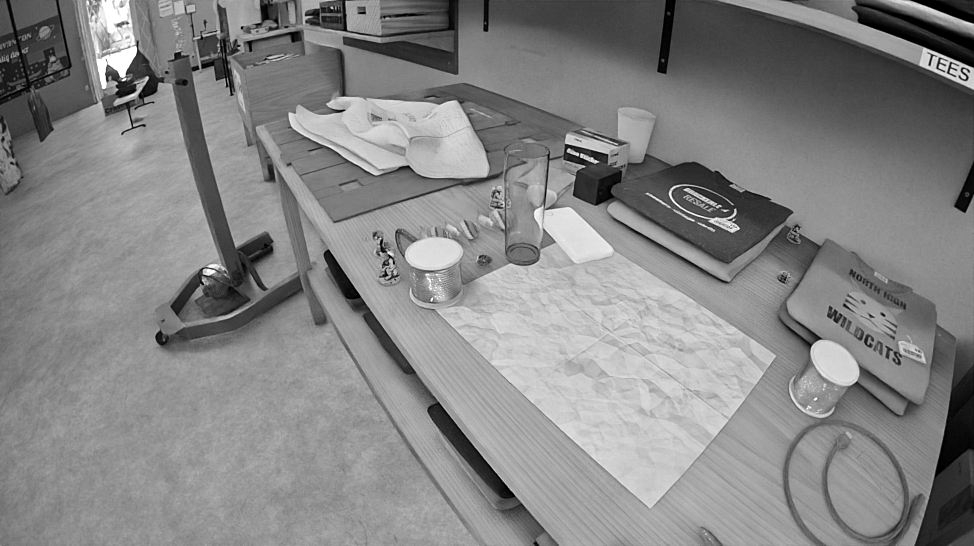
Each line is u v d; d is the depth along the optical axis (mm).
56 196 2665
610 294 577
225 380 1349
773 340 503
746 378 454
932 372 428
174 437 1135
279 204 2357
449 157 888
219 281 1557
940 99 416
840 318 467
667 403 433
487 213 741
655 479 362
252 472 1086
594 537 321
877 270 608
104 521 846
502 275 605
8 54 4398
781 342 500
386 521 1015
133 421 1152
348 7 1466
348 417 1277
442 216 731
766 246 688
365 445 1201
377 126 914
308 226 2161
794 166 703
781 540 294
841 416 396
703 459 375
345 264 622
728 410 420
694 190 748
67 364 1295
